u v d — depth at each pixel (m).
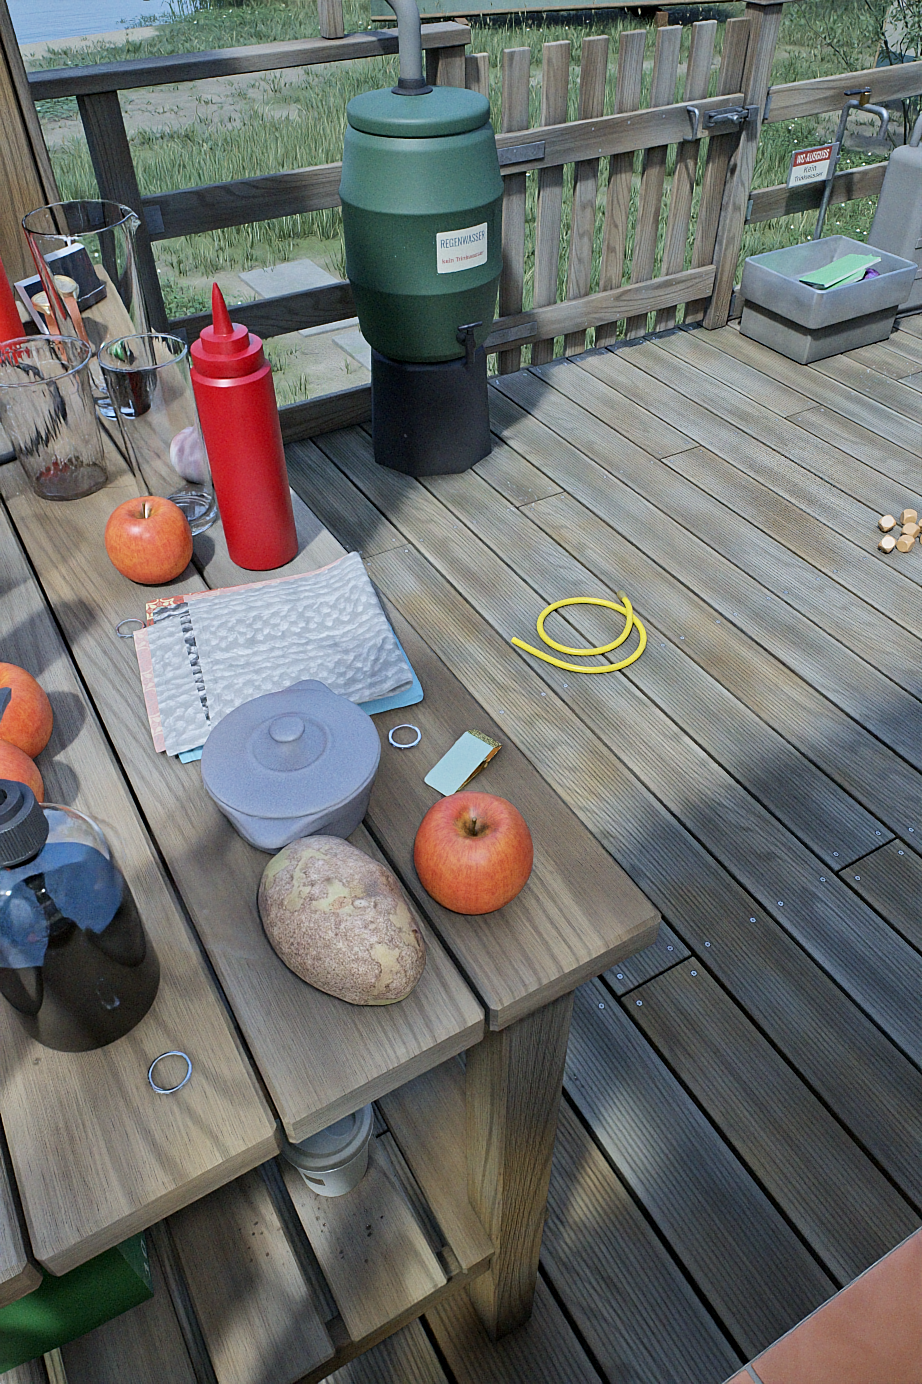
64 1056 0.466
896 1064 1.347
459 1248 0.894
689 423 2.692
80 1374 0.827
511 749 0.610
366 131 2.002
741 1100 1.314
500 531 2.317
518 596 2.132
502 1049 0.625
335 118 6.925
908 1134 1.278
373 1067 0.460
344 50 2.088
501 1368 1.096
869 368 2.925
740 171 2.822
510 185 2.507
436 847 0.492
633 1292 1.149
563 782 1.734
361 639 0.664
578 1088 1.328
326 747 0.537
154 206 2.111
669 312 3.036
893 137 6.692
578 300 2.811
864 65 8.438
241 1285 0.875
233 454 0.680
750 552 2.240
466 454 2.497
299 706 0.564
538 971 0.496
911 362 2.949
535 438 2.641
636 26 9.611
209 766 0.532
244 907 0.527
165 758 0.609
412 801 0.580
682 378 2.893
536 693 1.904
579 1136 1.282
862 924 1.512
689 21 10.078
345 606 0.692
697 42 2.533
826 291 2.773
